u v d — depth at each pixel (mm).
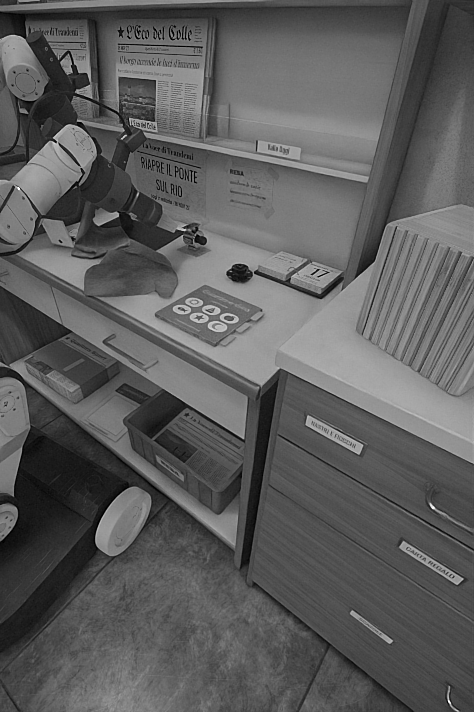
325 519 648
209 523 1115
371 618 720
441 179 733
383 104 712
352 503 581
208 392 744
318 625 889
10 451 914
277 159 793
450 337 429
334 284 895
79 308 913
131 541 1166
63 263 947
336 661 964
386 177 700
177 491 1192
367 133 753
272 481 693
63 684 908
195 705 889
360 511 579
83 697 891
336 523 634
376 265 480
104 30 1013
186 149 1043
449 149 702
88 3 884
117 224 1155
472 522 456
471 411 434
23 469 1152
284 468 647
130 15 943
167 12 880
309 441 570
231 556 1159
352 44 694
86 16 1025
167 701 892
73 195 1109
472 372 423
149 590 1077
